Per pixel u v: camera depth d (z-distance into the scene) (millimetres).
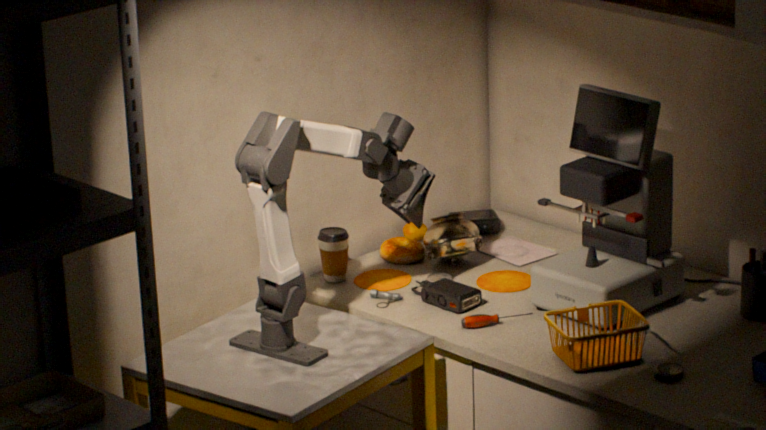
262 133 3936
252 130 3942
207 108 4176
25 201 3656
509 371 4050
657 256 4276
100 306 4104
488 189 4849
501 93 4739
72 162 3966
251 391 3910
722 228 4405
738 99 4276
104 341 4133
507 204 4829
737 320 4208
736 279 4419
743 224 4363
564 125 4634
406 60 4549
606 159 4174
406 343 4102
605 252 4294
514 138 4752
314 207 4460
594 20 4483
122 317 4151
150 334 3776
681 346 4094
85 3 3491
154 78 4059
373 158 4094
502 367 4060
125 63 3581
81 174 3989
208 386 3935
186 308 4268
